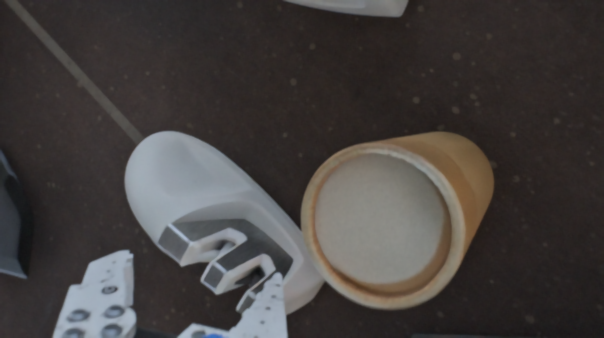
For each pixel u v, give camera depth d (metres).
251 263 0.233
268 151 0.272
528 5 0.205
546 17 0.202
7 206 0.365
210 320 0.305
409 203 0.134
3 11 0.367
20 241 0.355
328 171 0.140
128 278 0.196
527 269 0.216
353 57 0.243
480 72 0.216
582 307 0.208
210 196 0.244
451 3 0.219
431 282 0.130
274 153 0.270
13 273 0.359
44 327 0.385
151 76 0.306
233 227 0.248
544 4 0.202
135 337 0.141
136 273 0.331
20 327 0.400
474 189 0.154
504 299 0.222
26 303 0.393
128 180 0.254
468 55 0.218
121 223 0.333
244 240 0.243
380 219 0.139
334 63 0.248
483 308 0.227
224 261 0.224
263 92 0.269
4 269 0.364
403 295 0.135
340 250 0.146
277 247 0.252
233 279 0.224
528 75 0.208
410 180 0.134
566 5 0.199
